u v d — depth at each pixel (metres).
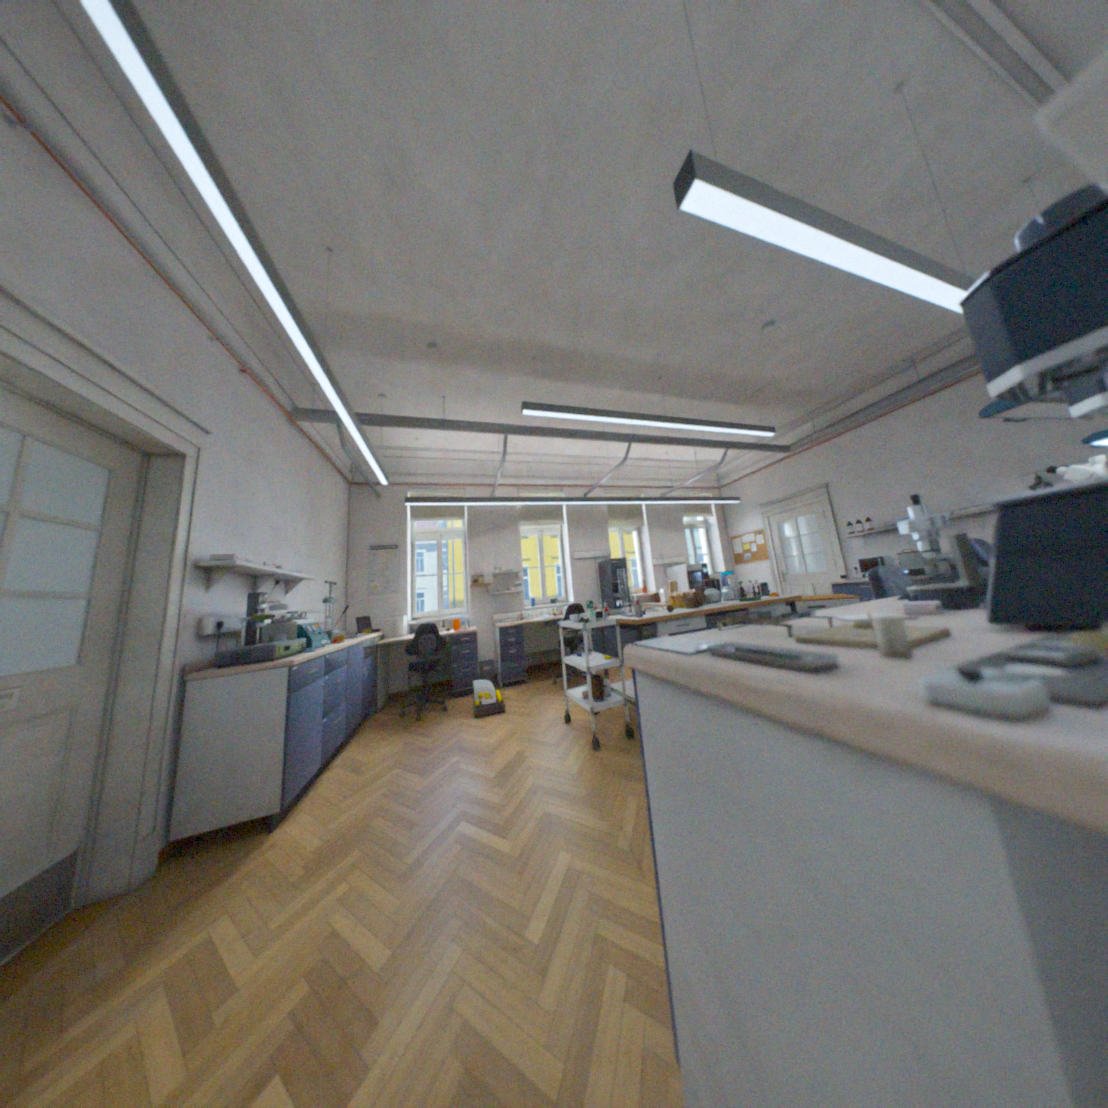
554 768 2.178
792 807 0.451
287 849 1.676
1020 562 0.564
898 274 1.195
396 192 1.825
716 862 0.590
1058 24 1.491
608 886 1.265
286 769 1.899
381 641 3.964
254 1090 0.812
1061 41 1.543
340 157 1.662
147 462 1.809
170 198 1.733
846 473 4.832
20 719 1.282
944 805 0.308
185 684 1.849
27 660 1.317
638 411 4.373
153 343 1.708
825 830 0.410
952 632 0.621
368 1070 0.825
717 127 1.706
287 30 1.292
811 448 5.298
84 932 1.319
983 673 0.333
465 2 1.274
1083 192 0.564
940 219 2.301
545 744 2.550
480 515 5.326
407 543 4.884
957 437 3.756
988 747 0.272
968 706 0.305
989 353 0.641
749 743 0.516
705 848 0.616
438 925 1.184
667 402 4.234
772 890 0.483
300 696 2.087
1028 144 1.926
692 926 0.658
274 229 1.932
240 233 1.161
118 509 1.673
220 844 1.775
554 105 1.567
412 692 4.681
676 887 0.705
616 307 2.725
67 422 1.463
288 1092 0.802
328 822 1.864
